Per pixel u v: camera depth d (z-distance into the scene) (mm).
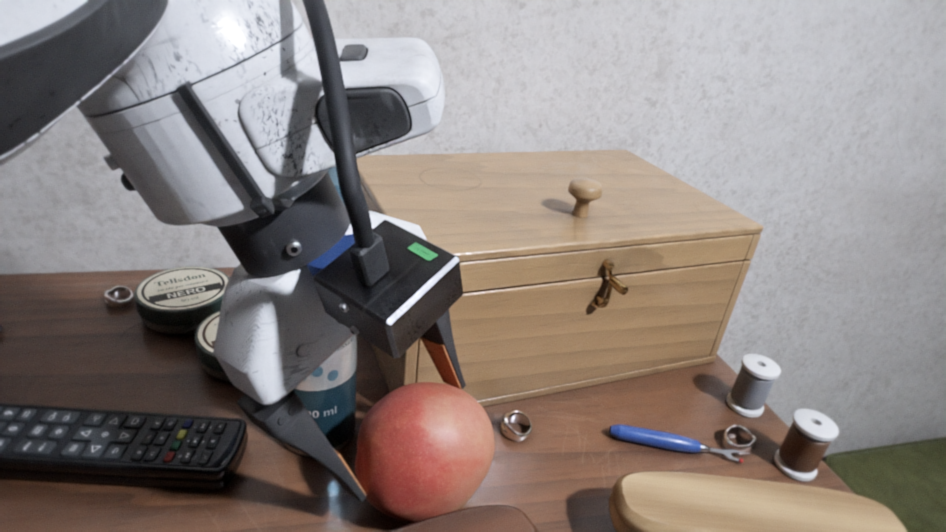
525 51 571
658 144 658
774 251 783
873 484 953
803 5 620
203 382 439
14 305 497
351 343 363
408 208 424
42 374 429
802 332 877
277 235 241
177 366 452
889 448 1039
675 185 530
